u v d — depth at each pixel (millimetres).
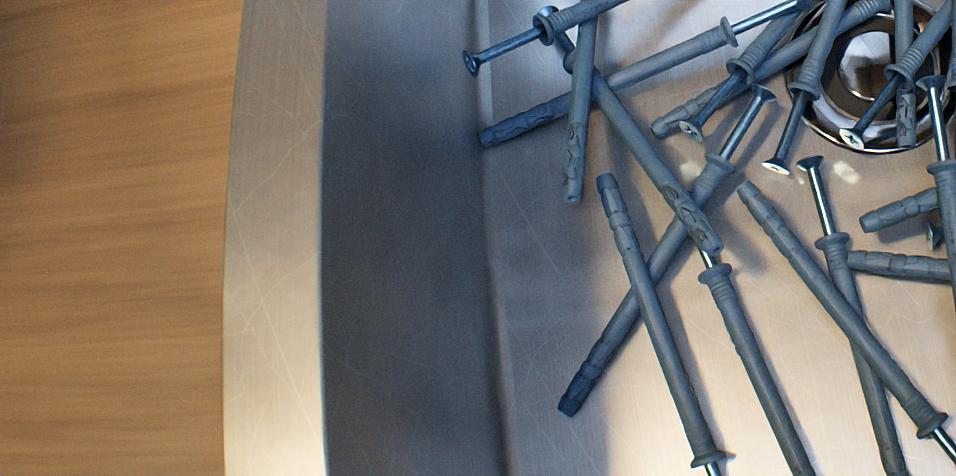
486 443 311
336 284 218
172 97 237
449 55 374
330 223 223
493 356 347
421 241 293
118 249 213
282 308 205
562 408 335
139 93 237
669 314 361
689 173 392
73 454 184
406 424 241
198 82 239
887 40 418
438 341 287
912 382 345
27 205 219
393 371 242
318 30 245
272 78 237
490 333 352
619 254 374
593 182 390
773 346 354
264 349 199
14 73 241
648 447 334
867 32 421
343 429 200
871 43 418
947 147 356
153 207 220
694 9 432
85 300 205
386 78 290
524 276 370
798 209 383
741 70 395
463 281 331
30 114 234
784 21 409
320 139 228
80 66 242
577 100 368
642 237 378
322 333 203
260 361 198
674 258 373
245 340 200
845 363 350
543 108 396
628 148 366
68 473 181
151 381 196
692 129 378
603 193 362
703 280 359
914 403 327
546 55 422
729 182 389
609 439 336
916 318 358
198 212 219
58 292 206
